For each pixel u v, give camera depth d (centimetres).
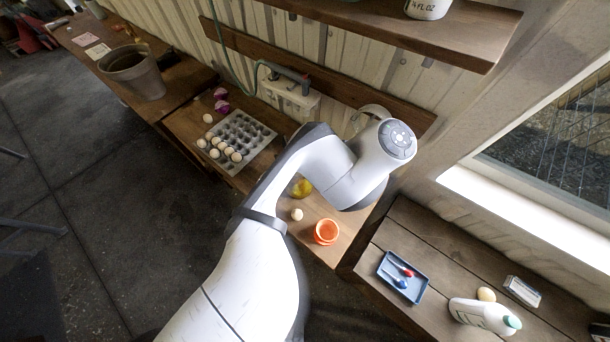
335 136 33.4
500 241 69.6
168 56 121.7
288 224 73.3
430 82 48.7
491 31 28.5
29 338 124.0
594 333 57.6
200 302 18.9
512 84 37.6
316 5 35.8
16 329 133.3
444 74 45.6
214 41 100.6
